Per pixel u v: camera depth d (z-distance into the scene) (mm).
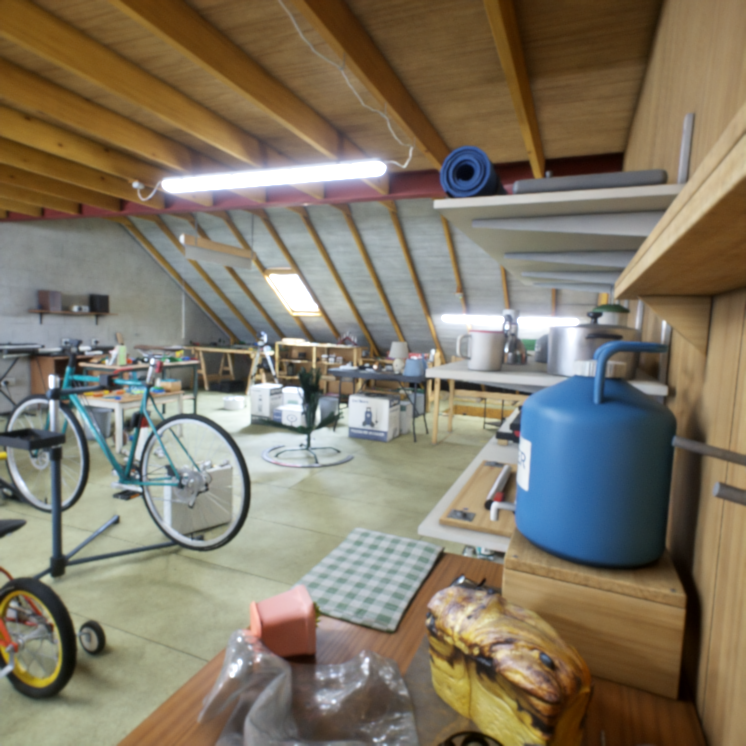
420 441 5567
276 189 4490
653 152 1680
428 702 662
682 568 811
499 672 563
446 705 658
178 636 2029
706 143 888
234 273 7847
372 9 1952
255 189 4352
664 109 1499
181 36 1951
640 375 1192
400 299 7384
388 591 919
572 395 765
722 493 370
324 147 3031
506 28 1786
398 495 3779
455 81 2488
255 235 6941
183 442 5127
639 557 728
